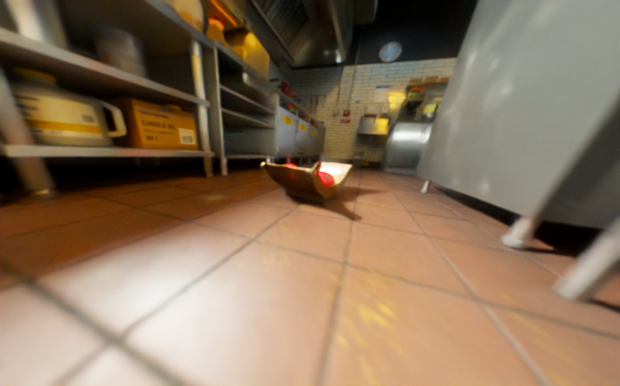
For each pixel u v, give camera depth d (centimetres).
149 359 14.1
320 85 270.5
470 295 23.5
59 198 46.0
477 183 47.1
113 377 12.7
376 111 246.6
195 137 83.1
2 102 36.0
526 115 37.0
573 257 36.3
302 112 180.1
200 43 69.9
